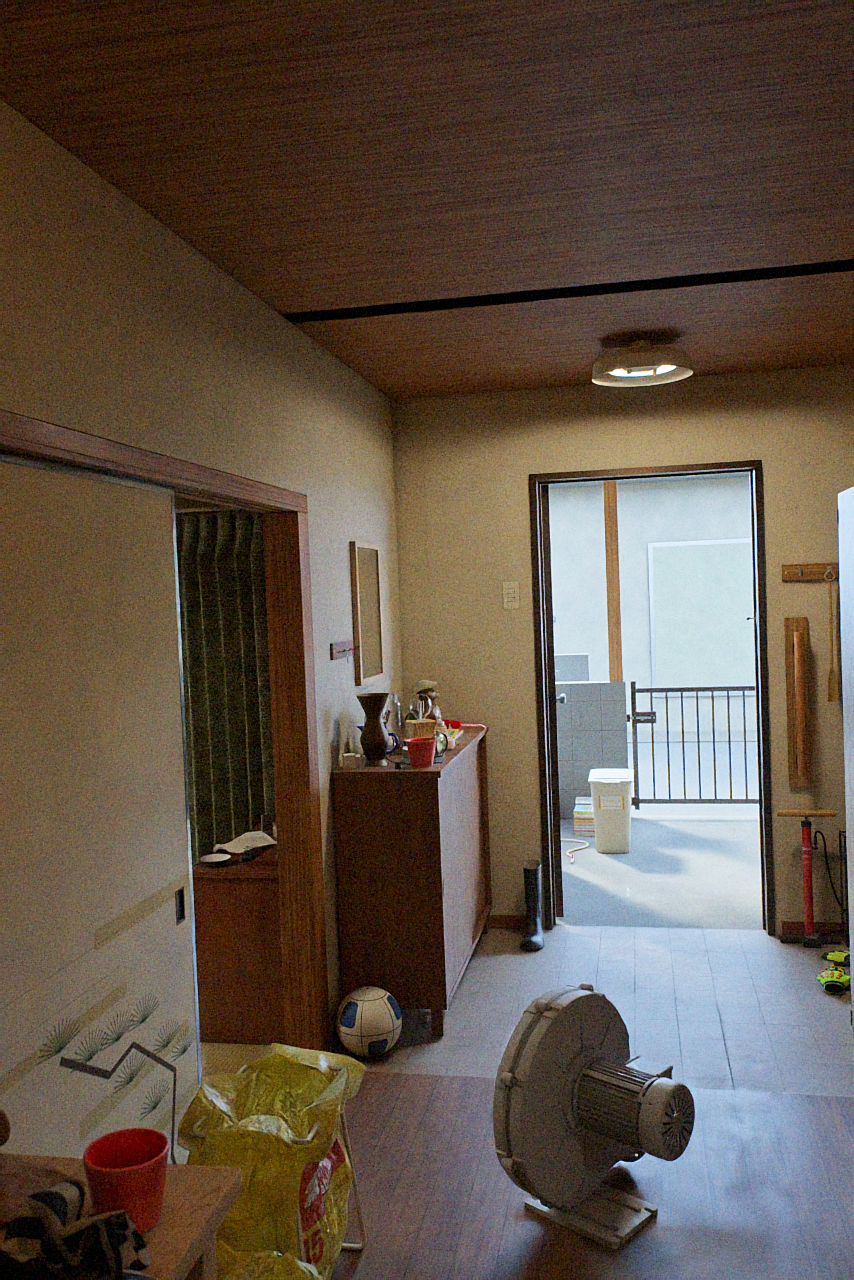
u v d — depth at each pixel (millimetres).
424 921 3743
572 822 7143
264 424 3223
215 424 2843
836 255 3021
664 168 2341
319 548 3744
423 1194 2788
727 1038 3667
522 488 4848
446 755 4053
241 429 3031
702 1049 3587
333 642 3879
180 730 2651
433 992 3748
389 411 4901
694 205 2576
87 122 2014
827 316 3714
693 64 1883
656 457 4727
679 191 2481
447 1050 3654
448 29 1733
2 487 1938
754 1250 2507
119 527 2371
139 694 2440
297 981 3589
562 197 2487
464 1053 3625
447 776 3927
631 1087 2531
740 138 2202
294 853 3571
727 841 6455
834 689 4590
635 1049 3606
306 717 3542
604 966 4404
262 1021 3757
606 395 4757
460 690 4944
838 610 4608
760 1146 2962
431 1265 2494
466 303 3356
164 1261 1304
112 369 2287
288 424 3449
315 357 3770
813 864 4675
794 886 4695
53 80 1852
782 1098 3231
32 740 2007
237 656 4960
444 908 3786
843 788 4637
